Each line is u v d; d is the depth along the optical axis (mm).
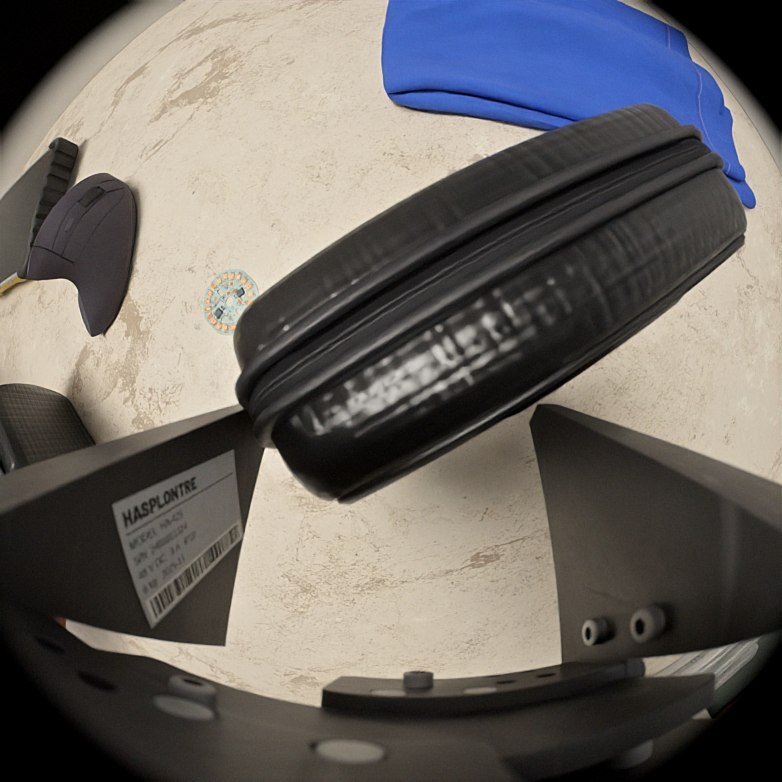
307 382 69
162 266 175
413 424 70
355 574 188
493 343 66
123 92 158
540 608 181
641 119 58
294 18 140
